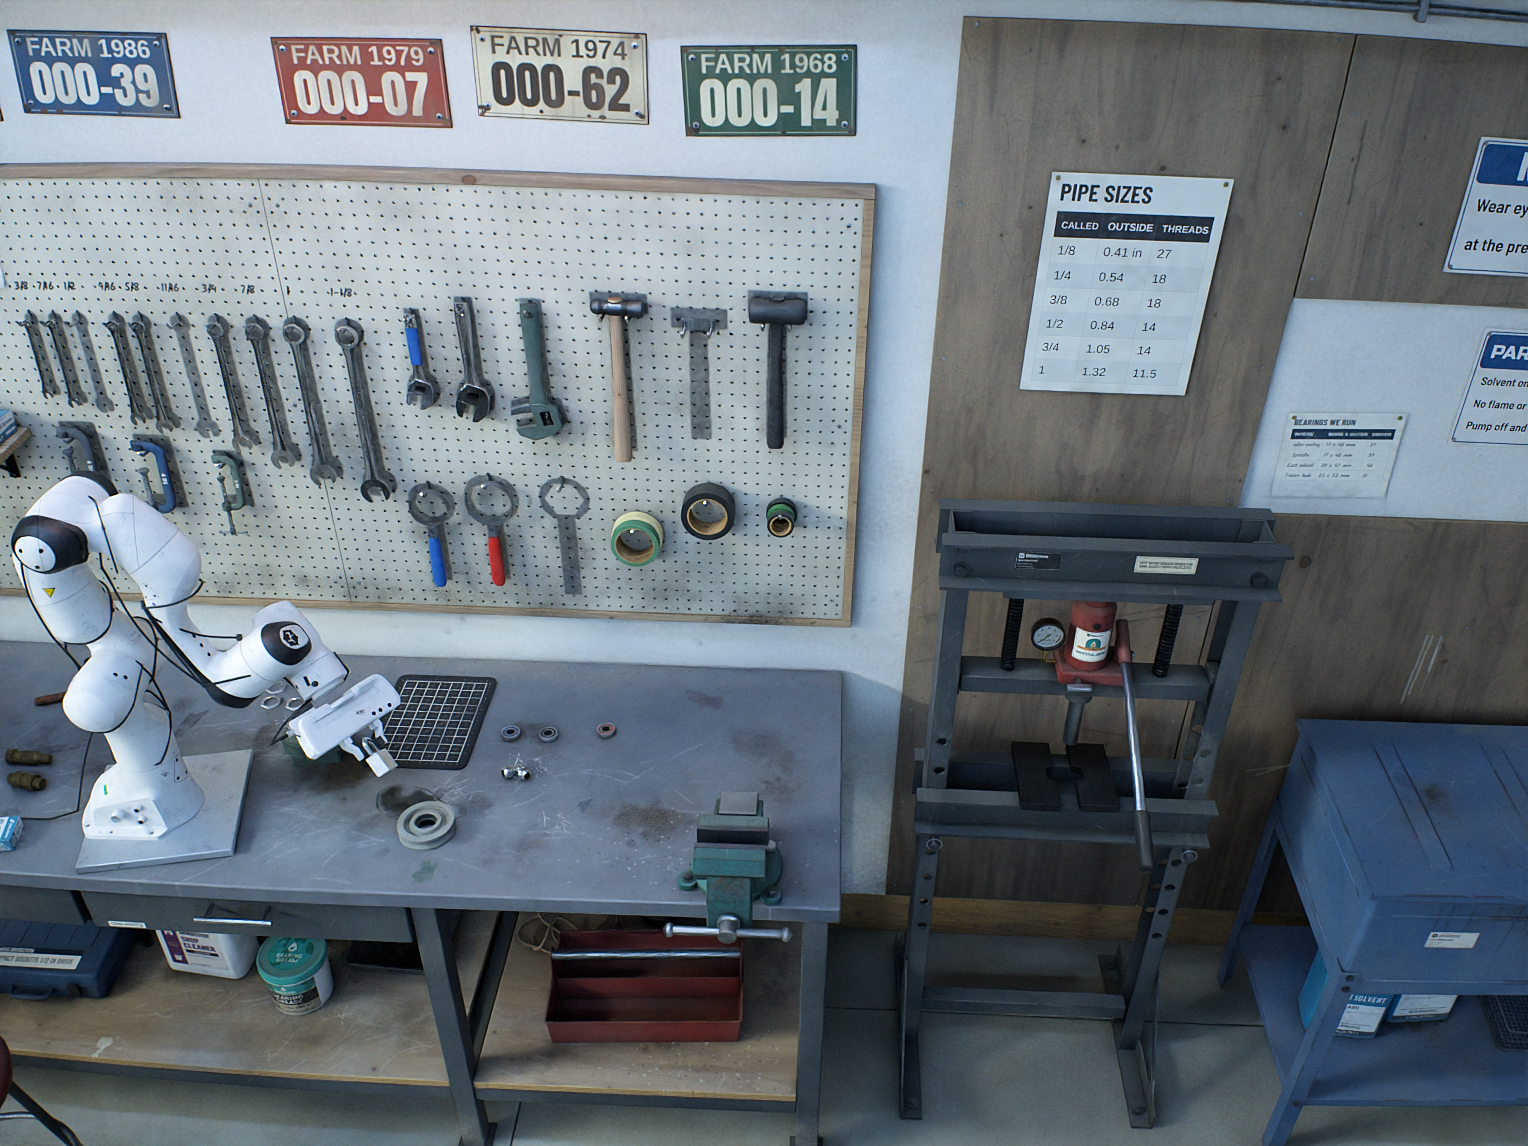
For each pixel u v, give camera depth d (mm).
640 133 2277
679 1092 2793
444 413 2582
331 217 2358
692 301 2426
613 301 2400
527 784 2626
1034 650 2897
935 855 2816
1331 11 2122
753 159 2296
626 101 2243
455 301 2444
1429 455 2591
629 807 2578
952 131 2257
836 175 2307
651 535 2663
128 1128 2939
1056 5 2135
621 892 2398
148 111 2275
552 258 2388
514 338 2483
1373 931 2517
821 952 2507
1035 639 2485
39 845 2458
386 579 2826
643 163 2307
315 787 2609
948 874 3324
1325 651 2871
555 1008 2931
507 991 2992
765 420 2565
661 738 2747
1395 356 2472
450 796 2595
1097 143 2252
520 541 2753
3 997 2925
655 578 2797
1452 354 2465
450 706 2815
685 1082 2808
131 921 2508
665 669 2940
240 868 2428
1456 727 2844
